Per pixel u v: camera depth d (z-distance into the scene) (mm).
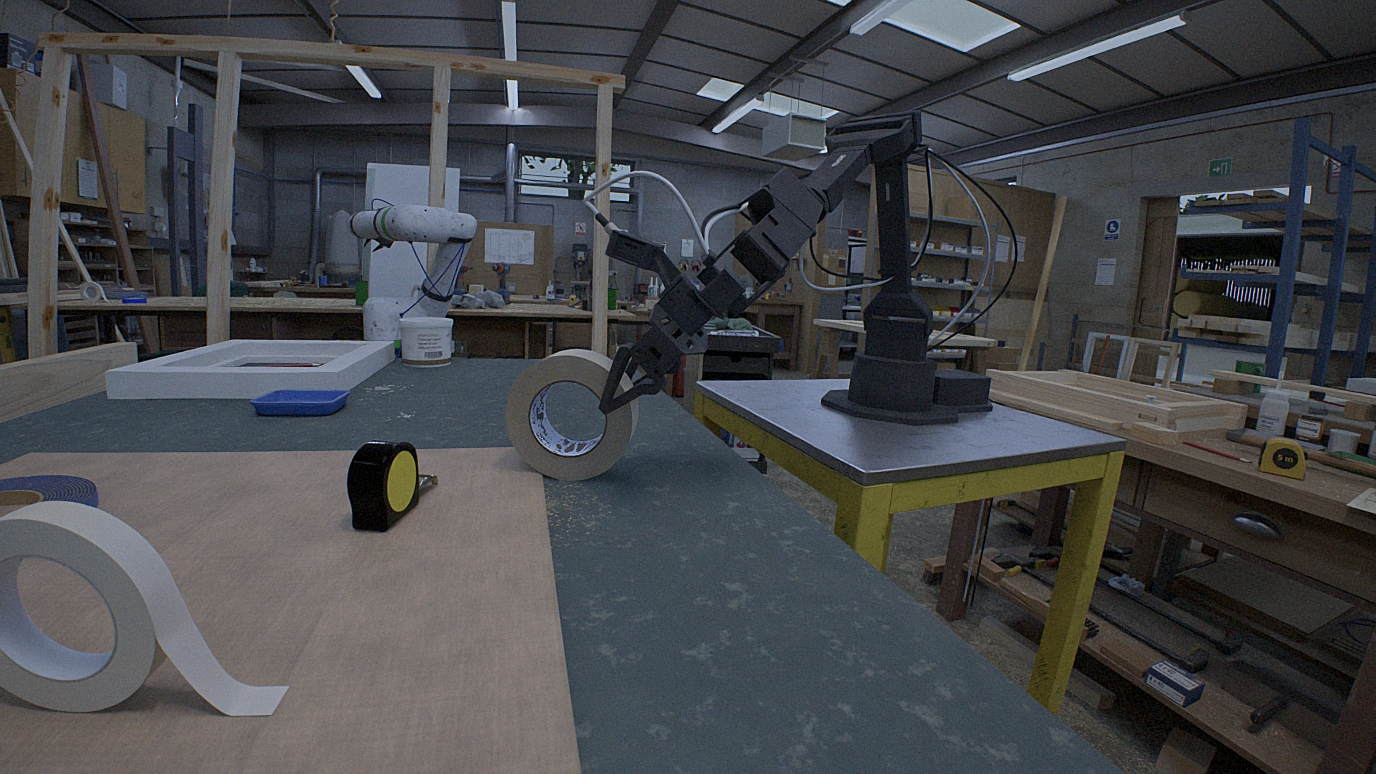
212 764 184
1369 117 3117
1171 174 4657
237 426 631
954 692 261
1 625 185
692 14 4811
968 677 272
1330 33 3029
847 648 297
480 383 982
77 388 925
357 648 264
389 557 357
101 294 2183
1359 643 1089
